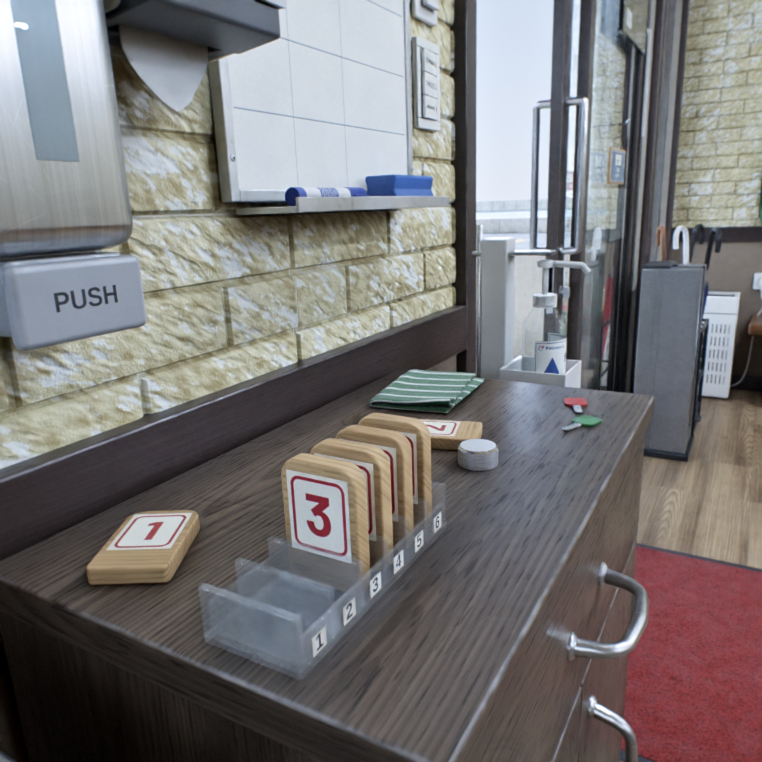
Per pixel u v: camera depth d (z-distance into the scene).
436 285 1.060
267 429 0.682
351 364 0.815
